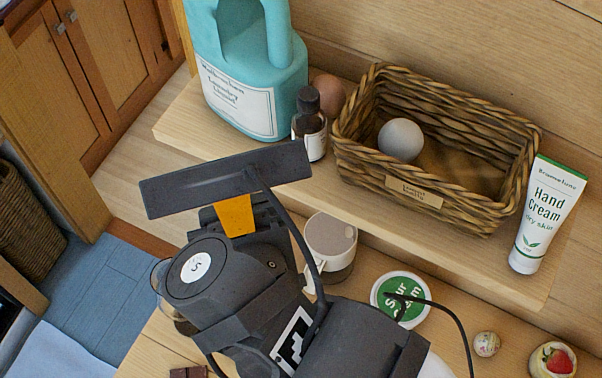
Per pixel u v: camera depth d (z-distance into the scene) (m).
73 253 2.048
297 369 0.378
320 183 0.624
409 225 0.605
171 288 0.371
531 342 0.967
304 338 0.387
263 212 0.459
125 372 0.960
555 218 0.516
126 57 1.979
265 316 0.353
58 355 1.894
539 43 0.493
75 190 1.805
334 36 0.624
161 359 0.967
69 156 1.694
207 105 0.666
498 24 0.499
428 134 0.629
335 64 0.667
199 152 0.652
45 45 1.576
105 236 2.070
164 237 2.068
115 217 2.101
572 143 0.587
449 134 0.616
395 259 1.026
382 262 1.024
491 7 0.486
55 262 2.037
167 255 2.035
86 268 2.026
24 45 1.495
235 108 0.607
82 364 1.877
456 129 0.604
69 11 1.580
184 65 2.366
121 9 1.808
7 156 1.648
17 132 1.432
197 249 0.381
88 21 1.694
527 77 0.538
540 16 0.465
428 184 0.533
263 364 0.411
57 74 1.696
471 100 0.562
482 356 0.942
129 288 1.995
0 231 1.668
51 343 1.906
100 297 1.985
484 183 0.615
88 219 1.951
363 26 0.590
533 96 0.556
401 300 0.512
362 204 0.614
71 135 1.917
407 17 0.549
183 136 0.651
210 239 0.380
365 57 0.633
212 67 0.570
